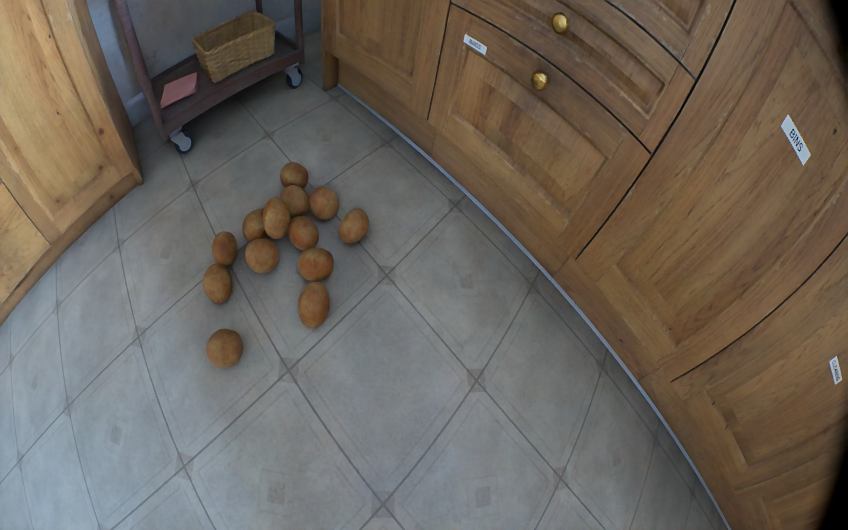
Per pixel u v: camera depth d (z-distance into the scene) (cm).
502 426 53.4
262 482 45.3
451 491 47.0
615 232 45.8
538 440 51.7
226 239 62.7
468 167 79.7
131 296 59.5
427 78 68.2
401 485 47.4
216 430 48.6
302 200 71.6
